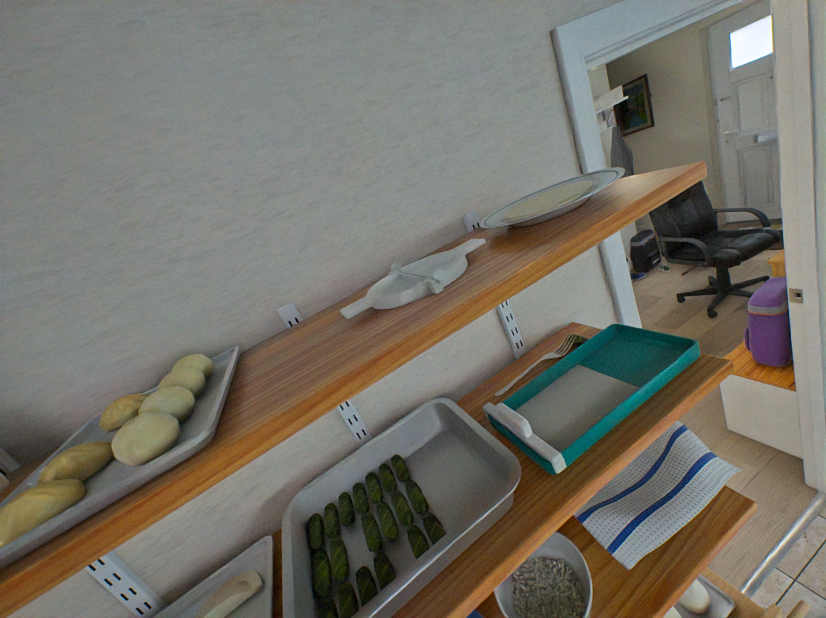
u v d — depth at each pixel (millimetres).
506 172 637
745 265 3347
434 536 411
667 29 794
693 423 2129
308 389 280
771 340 1679
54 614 472
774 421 1776
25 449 434
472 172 610
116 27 408
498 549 390
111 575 477
